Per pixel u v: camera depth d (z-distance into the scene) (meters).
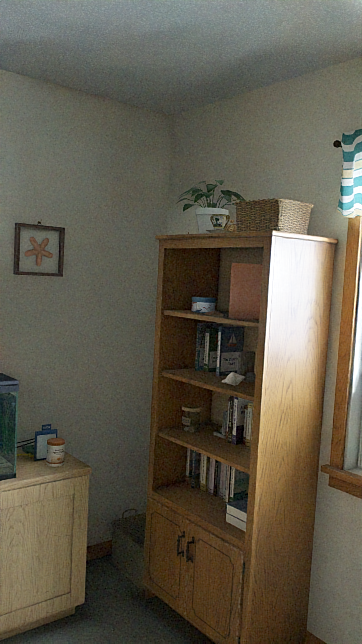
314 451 2.327
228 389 2.282
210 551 2.306
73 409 2.935
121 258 3.023
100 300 2.969
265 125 2.586
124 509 3.201
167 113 3.093
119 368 3.085
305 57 2.225
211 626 2.307
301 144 2.424
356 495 2.217
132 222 3.043
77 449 2.973
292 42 2.092
